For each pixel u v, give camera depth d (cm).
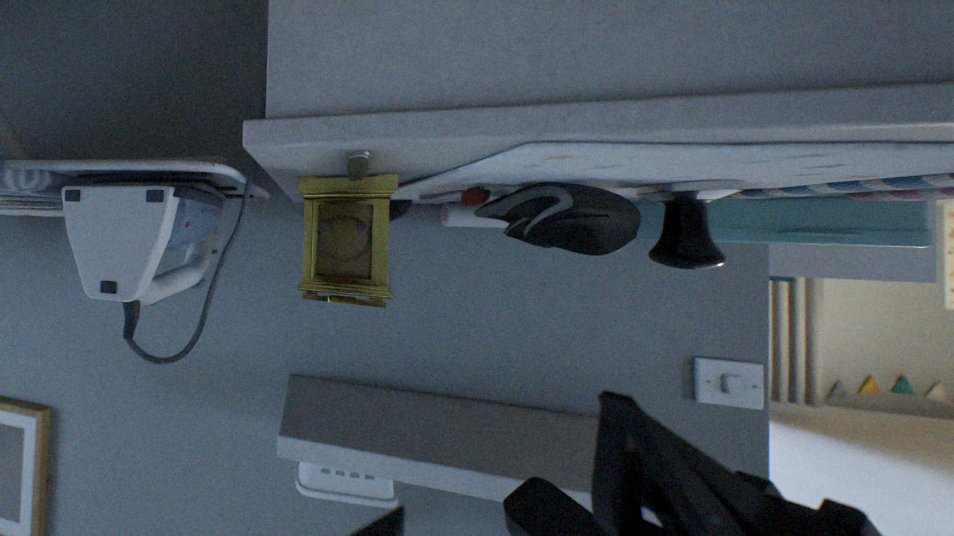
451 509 59.0
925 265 51.8
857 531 12.9
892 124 13.2
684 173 23.2
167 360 27.8
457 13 18.2
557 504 20.7
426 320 60.9
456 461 42.7
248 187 30.4
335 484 48.5
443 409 55.0
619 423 14.2
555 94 16.9
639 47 16.1
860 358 214.4
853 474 164.2
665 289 52.6
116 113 78.7
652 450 13.1
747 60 15.1
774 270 56.1
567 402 55.3
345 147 19.1
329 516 64.1
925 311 207.9
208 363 71.1
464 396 59.0
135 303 28.2
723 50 15.4
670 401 52.0
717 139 15.6
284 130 19.1
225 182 34.0
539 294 56.7
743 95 14.2
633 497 14.4
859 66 14.2
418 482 42.5
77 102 81.5
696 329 51.5
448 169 25.2
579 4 16.8
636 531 14.2
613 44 16.4
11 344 84.3
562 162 20.7
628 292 53.7
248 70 70.8
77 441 78.6
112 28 79.6
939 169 19.4
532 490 21.7
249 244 69.6
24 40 86.2
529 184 30.4
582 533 19.1
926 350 207.4
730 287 50.7
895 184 23.2
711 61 15.5
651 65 16.0
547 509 20.6
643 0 16.2
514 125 16.3
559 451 45.2
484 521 57.7
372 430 48.8
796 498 148.1
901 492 153.3
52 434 80.4
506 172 24.7
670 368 52.1
